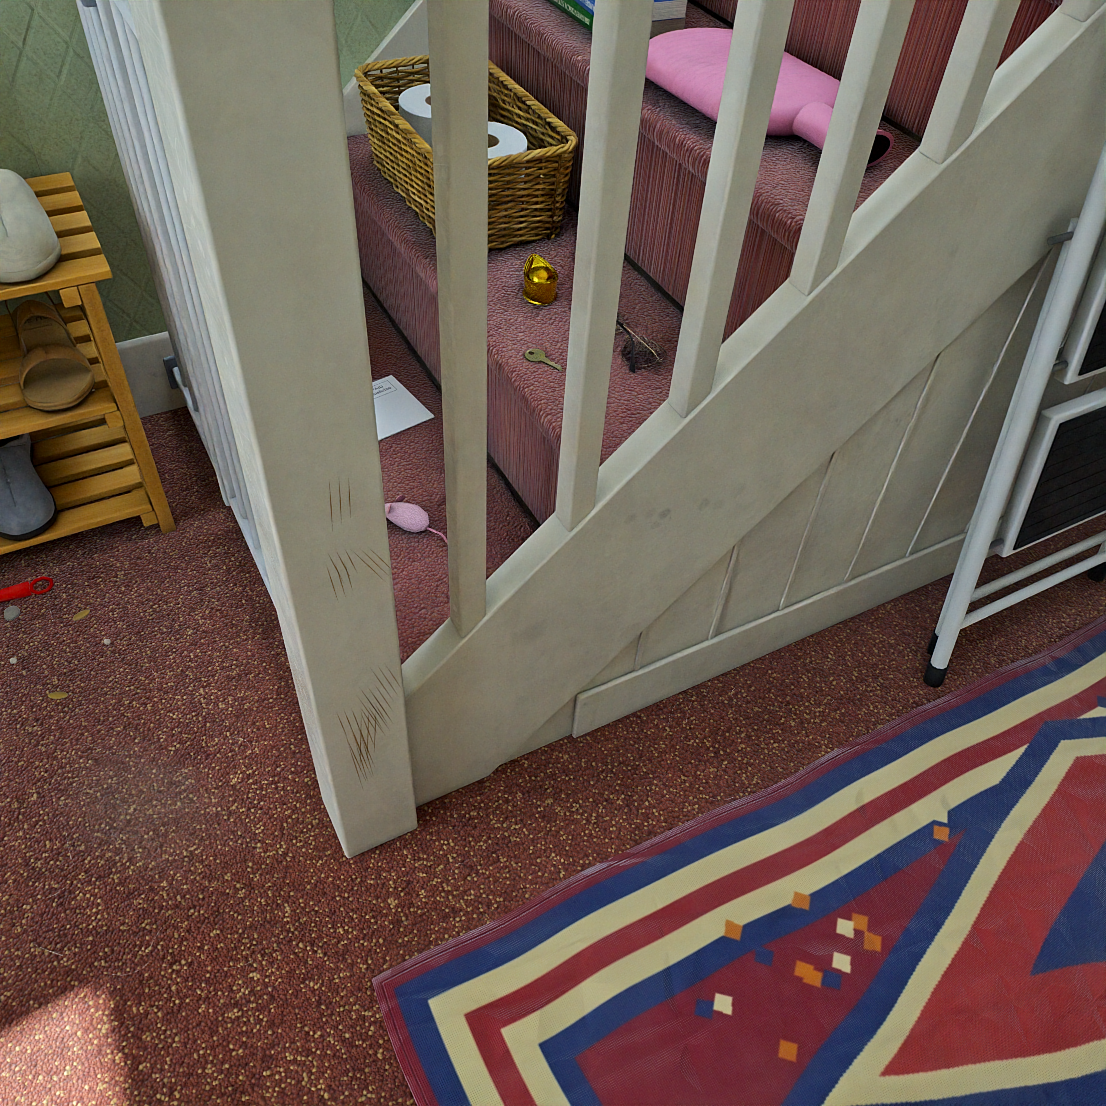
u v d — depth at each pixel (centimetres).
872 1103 94.6
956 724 125.0
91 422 147.9
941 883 110.6
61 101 122.9
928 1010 101.0
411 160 120.1
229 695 122.9
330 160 53.6
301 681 88.3
